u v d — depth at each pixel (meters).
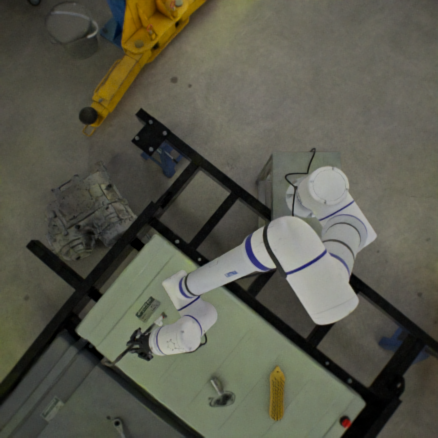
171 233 1.588
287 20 2.222
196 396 1.449
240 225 2.090
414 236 2.083
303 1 2.237
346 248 0.908
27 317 2.037
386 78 2.183
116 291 1.492
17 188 2.113
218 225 2.090
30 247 1.611
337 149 2.136
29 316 2.038
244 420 1.439
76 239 1.849
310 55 2.197
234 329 1.474
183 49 2.201
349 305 0.716
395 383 1.493
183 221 2.093
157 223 1.593
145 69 2.188
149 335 1.157
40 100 2.169
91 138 2.144
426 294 2.049
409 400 1.987
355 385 1.521
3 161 2.130
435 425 1.975
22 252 2.075
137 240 1.605
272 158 1.532
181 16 2.066
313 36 2.211
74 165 2.127
